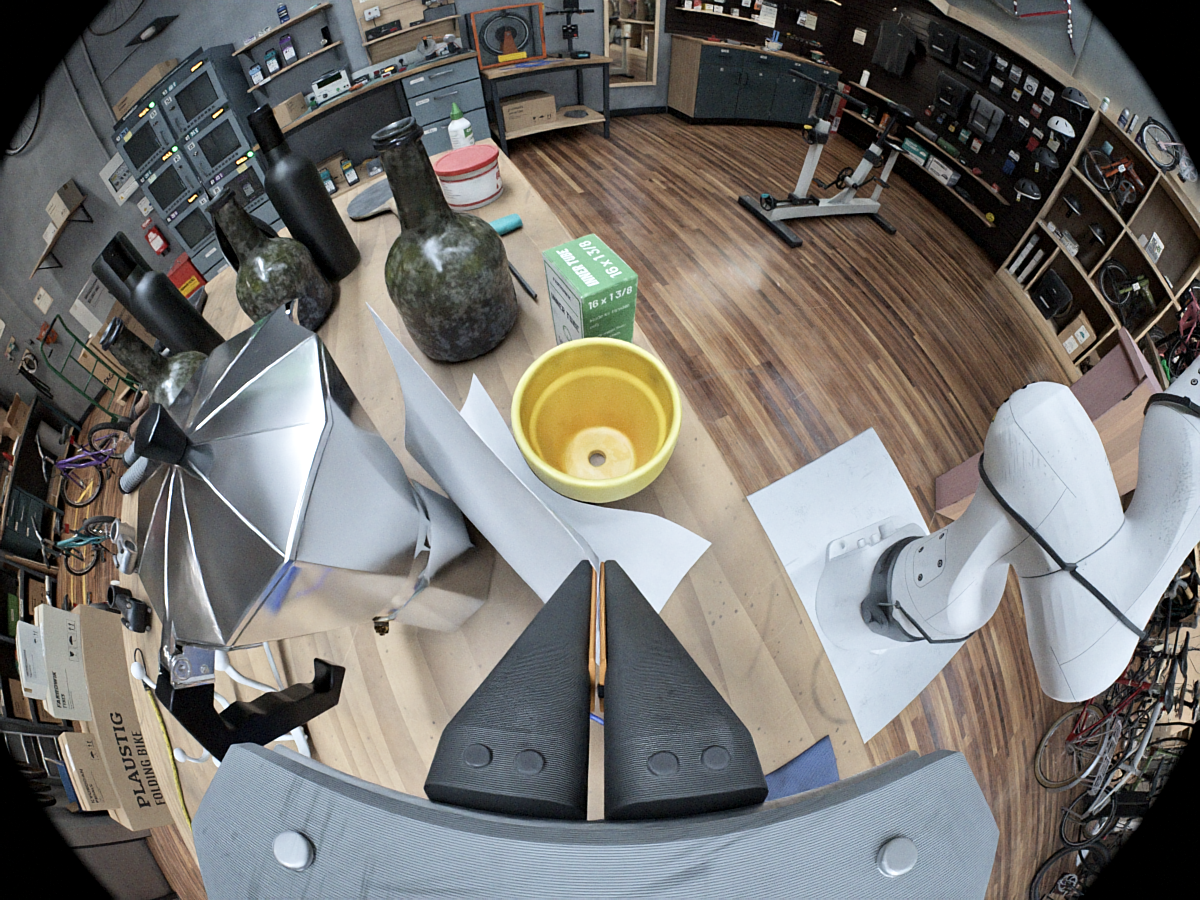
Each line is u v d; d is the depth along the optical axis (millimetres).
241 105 944
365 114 1728
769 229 1795
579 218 1813
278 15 605
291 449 86
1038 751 497
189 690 59
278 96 1191
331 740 212
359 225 501
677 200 1896
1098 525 83
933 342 1479
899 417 1293
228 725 72
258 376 94
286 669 235
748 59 1917
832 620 392
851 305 1555
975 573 192
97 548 849
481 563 257
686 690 58
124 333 158
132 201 872
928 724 778
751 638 254
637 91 2404
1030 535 136
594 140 2323
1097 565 78
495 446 271
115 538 232
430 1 1085
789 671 240
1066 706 549
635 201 1886
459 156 441
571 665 66
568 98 2306
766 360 1404
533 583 225
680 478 308
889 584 301
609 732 53
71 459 788
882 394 1340
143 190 773
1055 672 90
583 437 315
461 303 288
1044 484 125
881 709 350
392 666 246
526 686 59
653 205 1867
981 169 1571
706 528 291
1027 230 1348
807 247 1740
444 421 143
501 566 282
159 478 75
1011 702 705
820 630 410
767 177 2101
